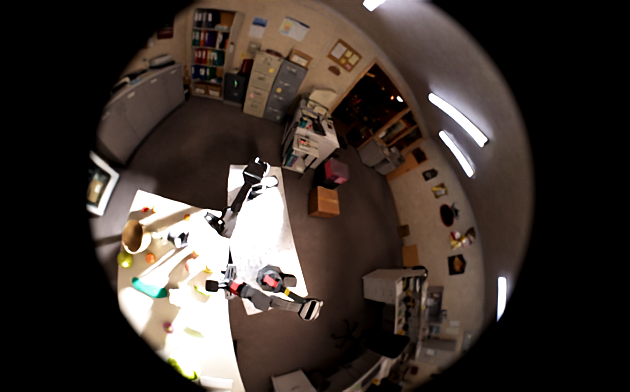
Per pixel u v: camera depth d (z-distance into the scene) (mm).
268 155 1813
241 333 570
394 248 2744
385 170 3953
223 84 1392
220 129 1481
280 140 2099
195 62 717
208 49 654
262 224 778
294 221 1591
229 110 1721
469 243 1236
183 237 382
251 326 676
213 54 763
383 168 3842
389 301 1101
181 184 912
